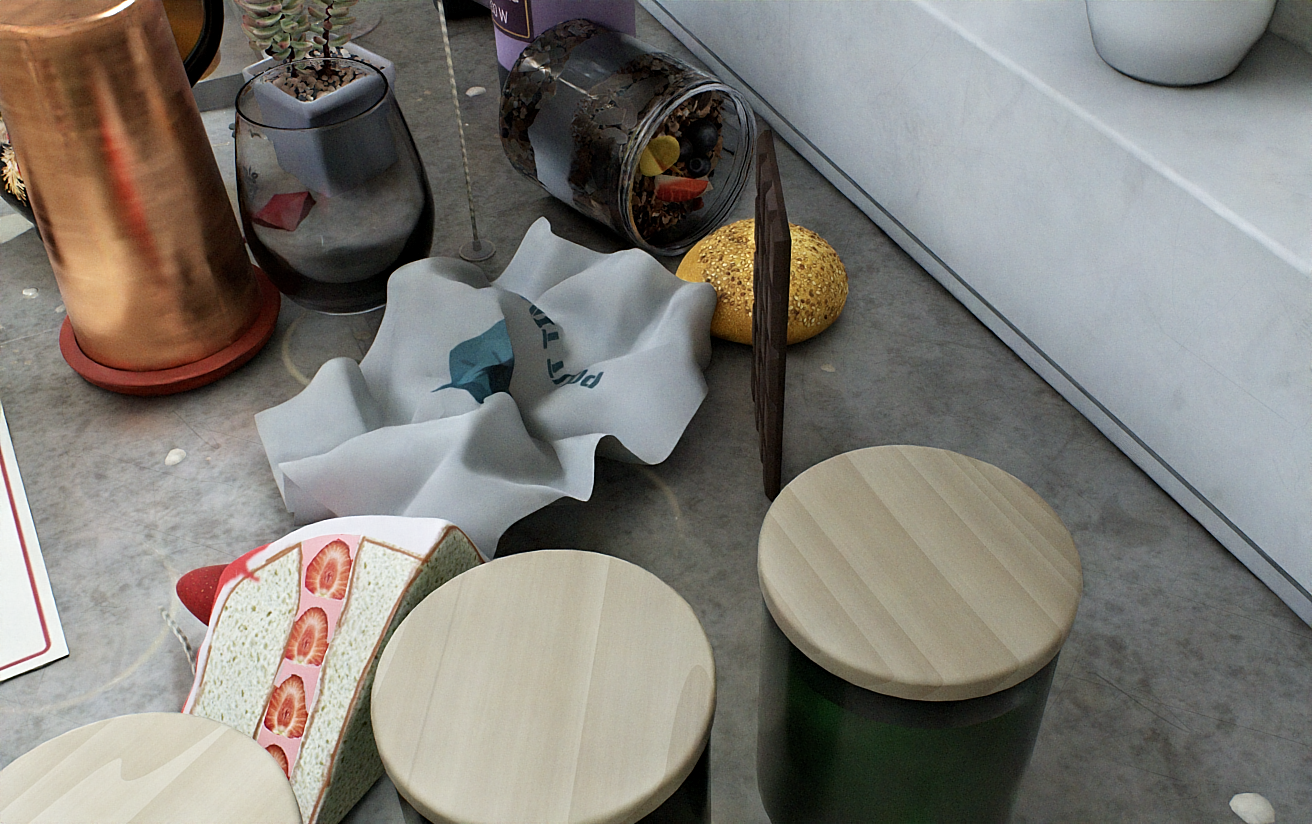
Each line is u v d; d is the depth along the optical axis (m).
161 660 0.455
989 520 0.351
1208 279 0.444
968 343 0.571
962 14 0.539
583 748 0.302
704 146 0.609
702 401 0.547
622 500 0.506
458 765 0.299
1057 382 0.541
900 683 0.315
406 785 0.297
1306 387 0.418
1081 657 0.445
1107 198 0.478
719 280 0.561
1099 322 0.504
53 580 0.484
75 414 0.553
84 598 0.477
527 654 0.322
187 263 0.532
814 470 0.367
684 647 0.322
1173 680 0.437
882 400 0.545
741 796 0.409
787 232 0.425
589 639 0.325
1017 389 0.547
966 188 0.559
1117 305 0.491
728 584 0.473
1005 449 0.521
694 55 0.779
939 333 0.577
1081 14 0.536
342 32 0.814
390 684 0.317
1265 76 0.494
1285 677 0.436
